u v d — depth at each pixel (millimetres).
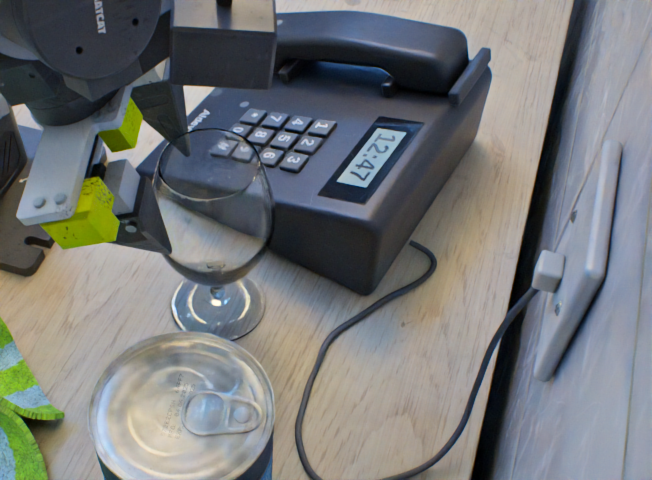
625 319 293
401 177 546
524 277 691
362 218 525
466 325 565
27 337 555
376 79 631
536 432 413
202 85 381
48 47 299
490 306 574
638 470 228
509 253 603
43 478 486
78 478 496
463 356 550
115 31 314
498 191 639
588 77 633
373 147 571
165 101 474
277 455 506
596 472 273
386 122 588
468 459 506
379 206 530
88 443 509
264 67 374
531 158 661
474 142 671
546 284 411
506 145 670
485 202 632
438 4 782
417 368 544
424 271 592
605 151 391
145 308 570
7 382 529
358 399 530
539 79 719
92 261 594
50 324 561
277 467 501
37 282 582
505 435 529
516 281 754
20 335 556
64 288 579
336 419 521
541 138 675
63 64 306
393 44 594
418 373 542
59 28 299
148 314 567
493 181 646
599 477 267
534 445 409
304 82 652
